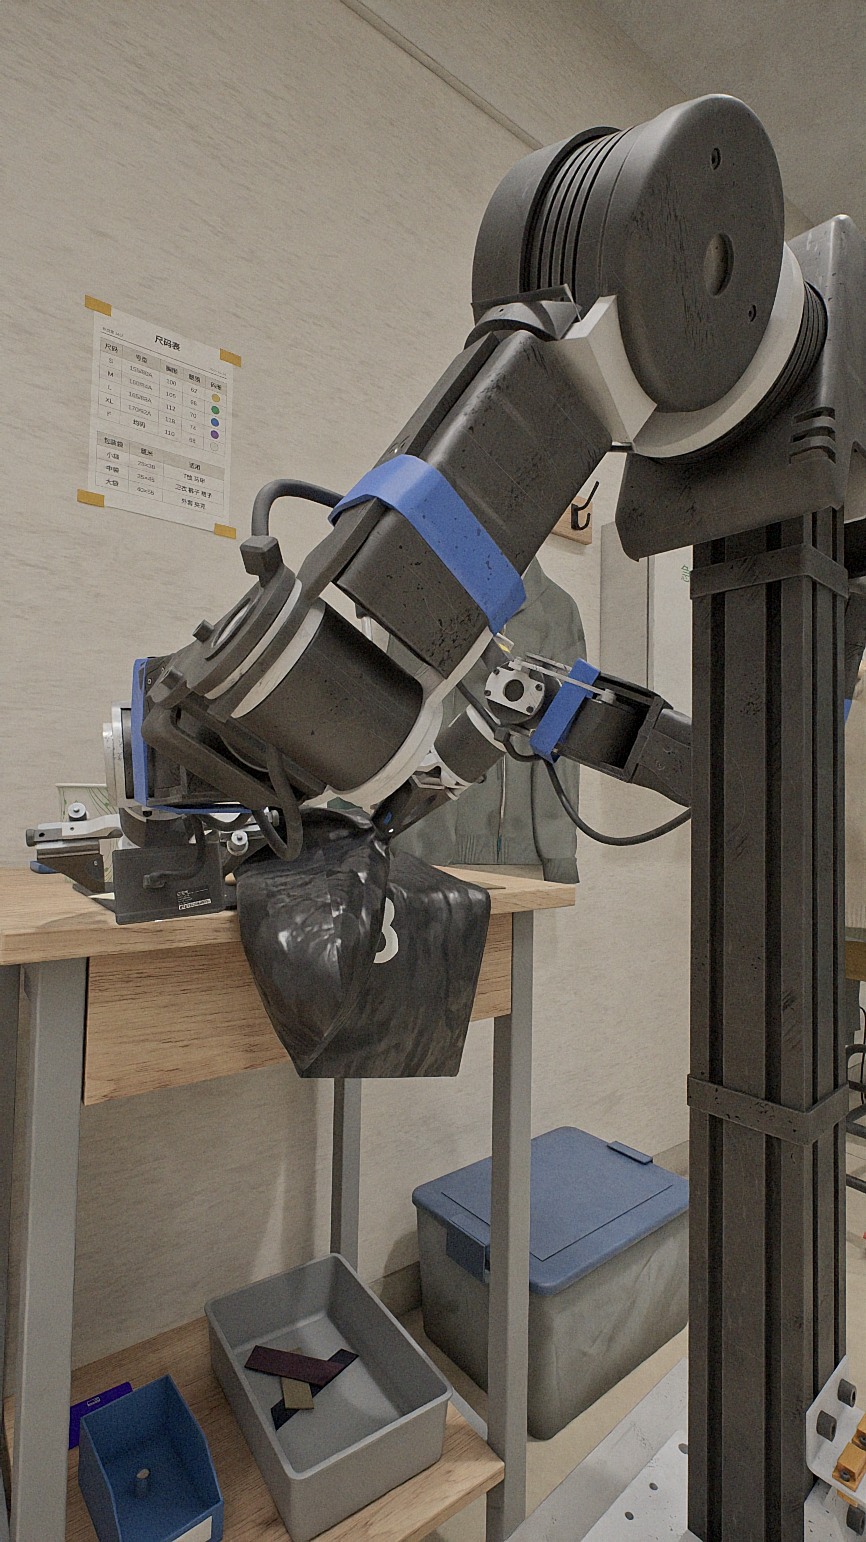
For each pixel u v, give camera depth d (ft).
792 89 6.260
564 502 0.911
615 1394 3.742
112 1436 2.671
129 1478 2.604
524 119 5.027
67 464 3.314
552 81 5.310
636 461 1.294
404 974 2.220
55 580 3.275
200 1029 2.057
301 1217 3.939
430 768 2.099
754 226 0.911
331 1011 1.690
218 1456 2.712
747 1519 1.196
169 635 3.575
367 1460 2.513
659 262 0.831
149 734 1.057
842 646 1.311
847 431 1.102
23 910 1.955
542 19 5.259
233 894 2.256
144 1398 2.748
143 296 3.531
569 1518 1.540
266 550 0.848
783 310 1.000
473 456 0.842
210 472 3.713
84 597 3.346
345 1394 2.990
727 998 1.256
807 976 1.174
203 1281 3.614
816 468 1.049
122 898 1.445
